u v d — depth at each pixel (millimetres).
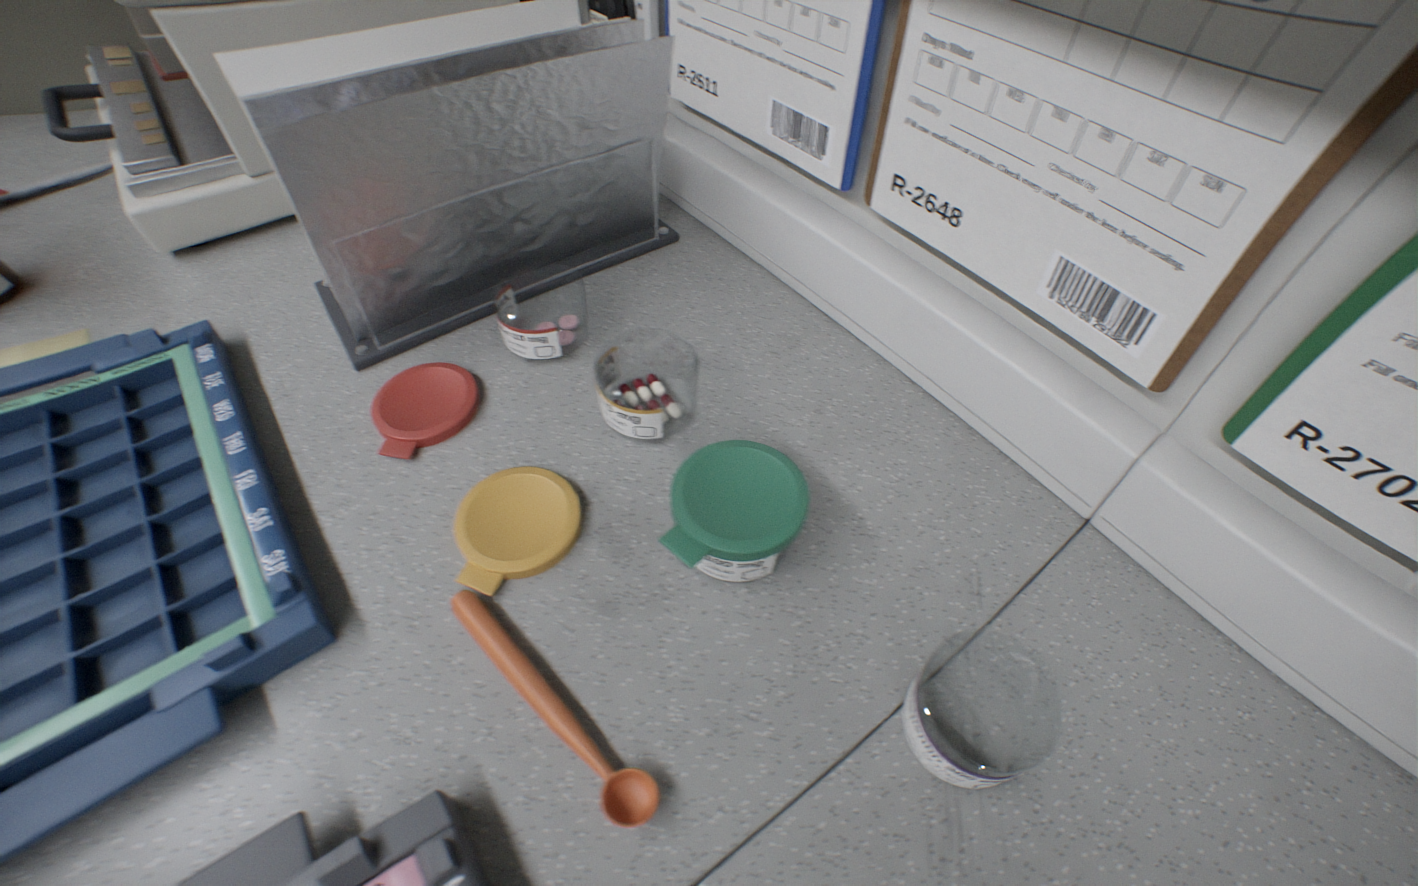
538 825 247
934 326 390
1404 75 201
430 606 308
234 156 493
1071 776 266
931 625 314
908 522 355
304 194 323
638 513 351
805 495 314
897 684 293
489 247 437
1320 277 249
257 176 496
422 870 215
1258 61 223
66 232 516
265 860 216
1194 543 304
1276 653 292
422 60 358
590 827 247
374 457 368
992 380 372
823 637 308
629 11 513
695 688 289
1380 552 275
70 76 665
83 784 230
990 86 313
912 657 302
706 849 244
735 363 434
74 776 232
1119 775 266
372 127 319
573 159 423
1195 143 251
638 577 326
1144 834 250
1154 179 270
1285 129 226
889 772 266
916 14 326
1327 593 263
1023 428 368
